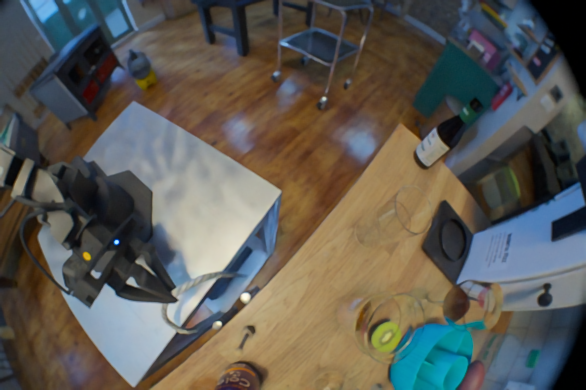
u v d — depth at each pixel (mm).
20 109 1407
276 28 2085
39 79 934
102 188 281
